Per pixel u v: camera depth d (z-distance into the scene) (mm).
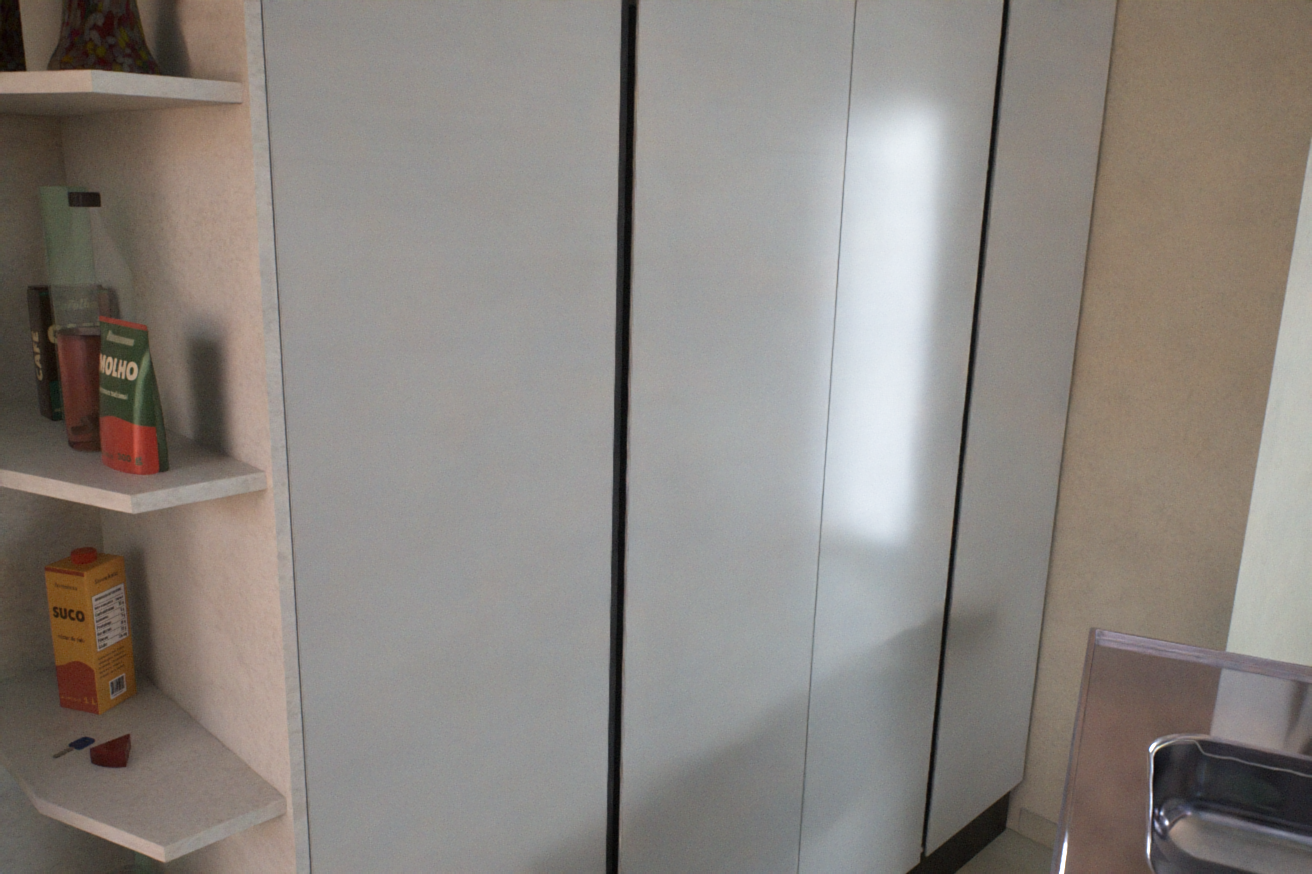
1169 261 2425
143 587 1503
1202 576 2479
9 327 1457
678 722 1750
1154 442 2509
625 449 1698
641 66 1427
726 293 1636
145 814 1221
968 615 2447
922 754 2411
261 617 1234
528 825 1544
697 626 1739
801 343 1797
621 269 1496
